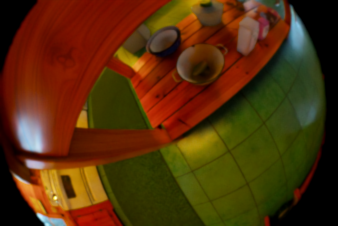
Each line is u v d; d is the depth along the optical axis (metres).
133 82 0.806
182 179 0.643
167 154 0.753
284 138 0.303
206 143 0.617
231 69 0.420
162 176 0.728
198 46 0.433
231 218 0.325
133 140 0.315
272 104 0.402
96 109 1.629
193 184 0.591
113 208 1.005
